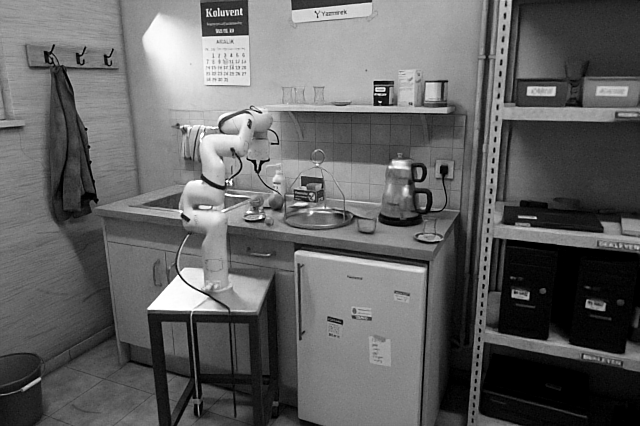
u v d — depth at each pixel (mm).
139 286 2522
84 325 2856
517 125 2150
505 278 1886
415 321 1864
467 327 2461
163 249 2393
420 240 1913
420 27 2220
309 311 2053
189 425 2242
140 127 3027
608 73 1968
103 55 2775
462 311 2414
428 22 2201
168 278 2361
